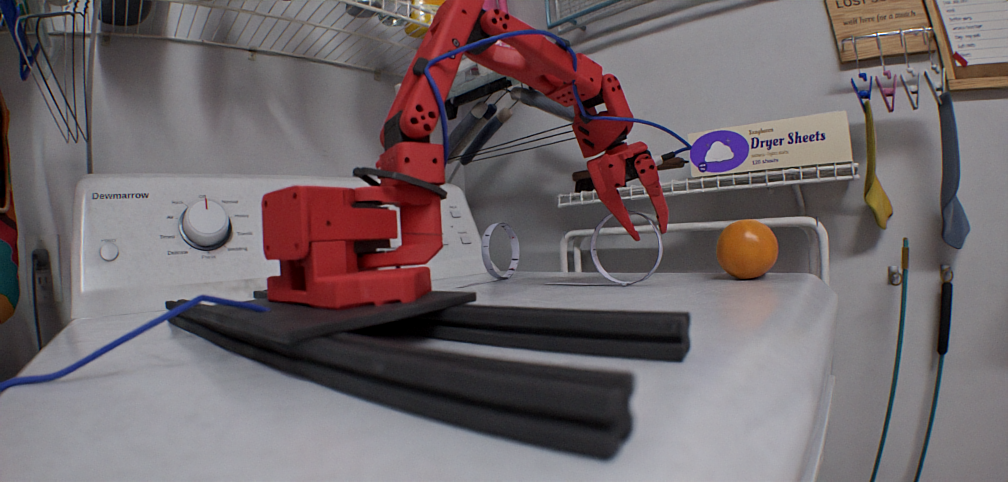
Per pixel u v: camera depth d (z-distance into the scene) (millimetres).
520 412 121
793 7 563
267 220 249
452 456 113
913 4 403
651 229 727
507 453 114
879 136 494
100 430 108
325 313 216
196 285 463
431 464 109
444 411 134
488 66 379
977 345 379
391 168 297
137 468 90
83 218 393
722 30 661
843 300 551
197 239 477
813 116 492
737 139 577
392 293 243
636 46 787
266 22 782
